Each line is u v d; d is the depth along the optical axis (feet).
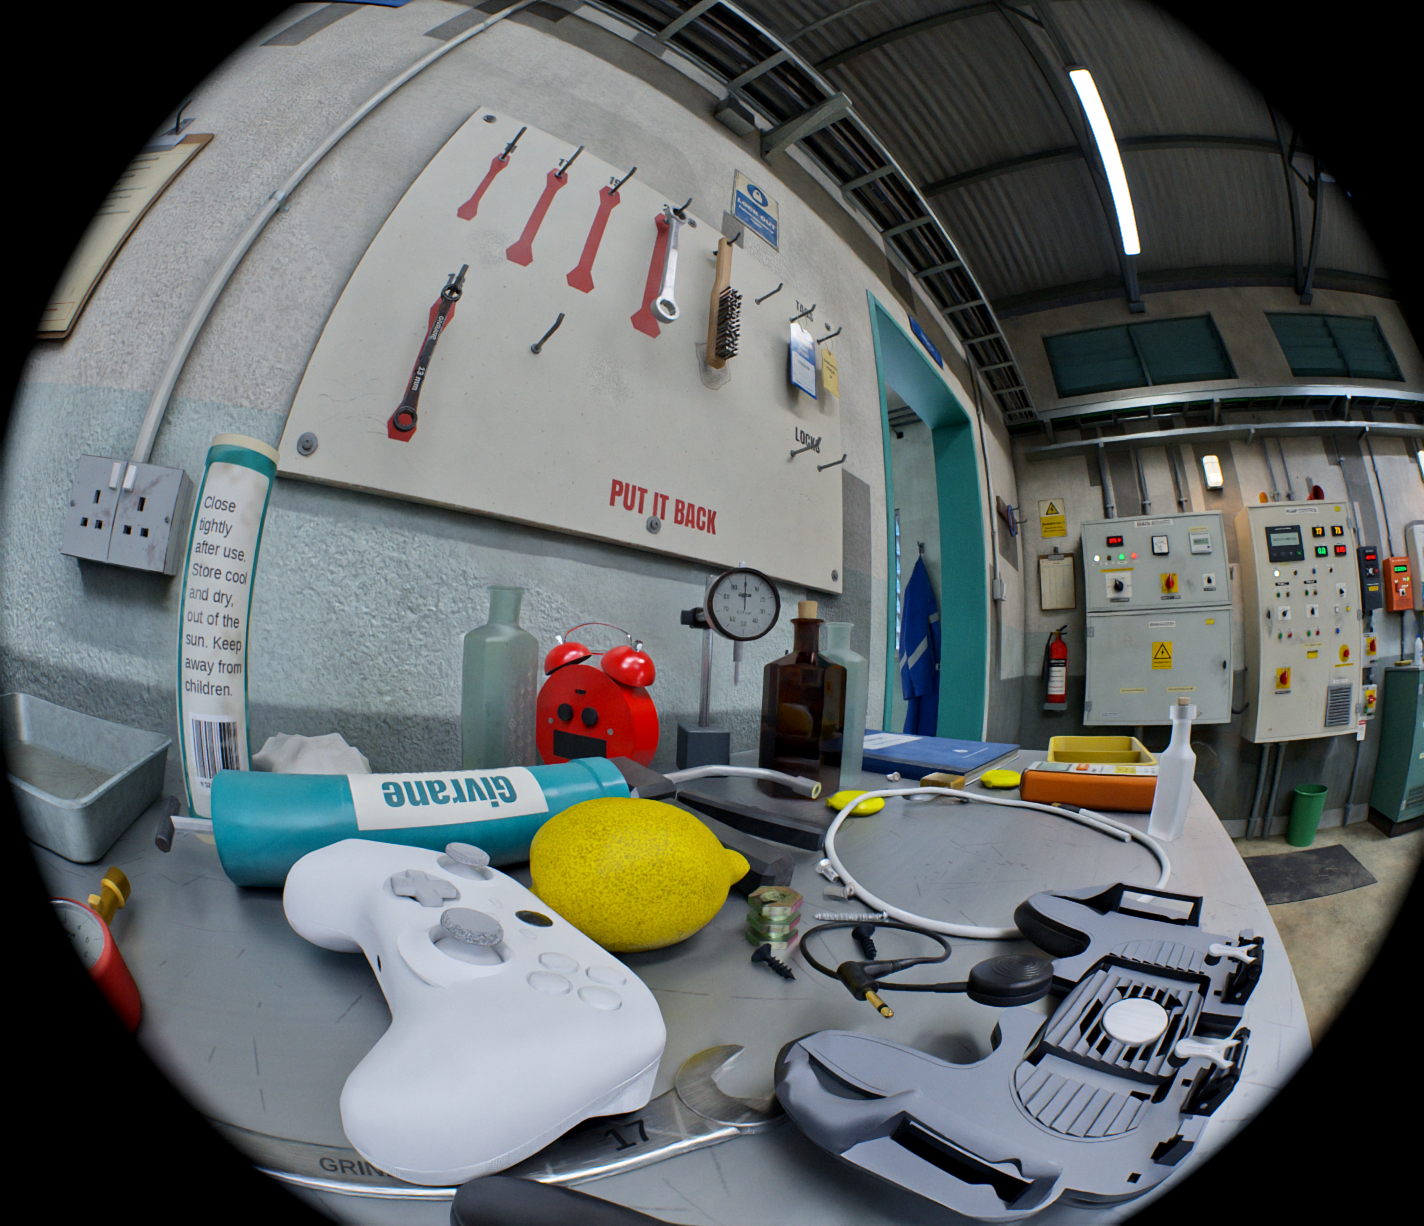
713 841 0.634
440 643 1.309
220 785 0.362
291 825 0.425
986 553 5.867
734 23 1.565
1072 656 7.356
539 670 1.556
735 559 2.196
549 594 1.600
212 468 0.465
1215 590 4.899
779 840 0.966
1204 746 5.089
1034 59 2.355
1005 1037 0.241
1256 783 4.041
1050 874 0.712
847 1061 0.254
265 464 0.569
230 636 0.512
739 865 0.659
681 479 1.983
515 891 0.481
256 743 0.828
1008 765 1.748
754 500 2.314
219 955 0.189
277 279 0.770
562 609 1.635
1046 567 7.827
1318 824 2.533
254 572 0.587
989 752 1.793
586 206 1.603
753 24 1.550
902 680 9.555
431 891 0.377
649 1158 0.173
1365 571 2.273
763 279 2.511
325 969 0.297
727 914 0.694
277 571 0.925
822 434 2.815
